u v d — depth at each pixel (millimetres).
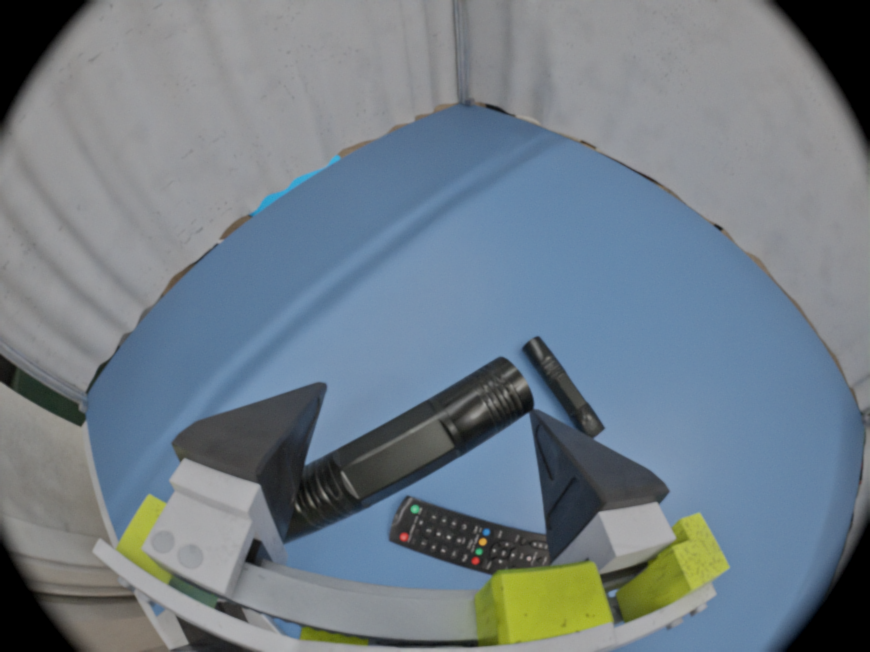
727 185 350
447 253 410
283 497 71
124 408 328
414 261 407
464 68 575
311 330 368
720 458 242
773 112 171
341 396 326
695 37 196
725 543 187
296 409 89
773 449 223
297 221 474
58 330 260
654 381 302
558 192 465
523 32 428
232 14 218
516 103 599
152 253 393
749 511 196
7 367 207
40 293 200
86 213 235
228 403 328
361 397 324
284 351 357
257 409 82
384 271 403
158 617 163
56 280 230
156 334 391
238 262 443
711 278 365
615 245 403
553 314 355
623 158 509
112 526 232
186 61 225
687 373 300
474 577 228
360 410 317
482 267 395
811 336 284
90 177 217
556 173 493
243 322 384
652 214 436
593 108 482
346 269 410
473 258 403
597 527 61
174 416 321
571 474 80
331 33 359
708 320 331
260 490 57
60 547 121
